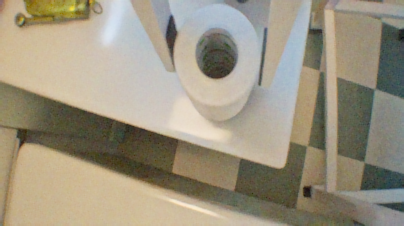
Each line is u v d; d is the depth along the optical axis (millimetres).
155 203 476
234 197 834
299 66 238
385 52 1018
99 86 248
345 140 1004
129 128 1060
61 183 489
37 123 553
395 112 998
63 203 486
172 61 185
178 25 247
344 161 999
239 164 1024
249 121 237
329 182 801
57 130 631
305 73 1033
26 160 497
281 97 237
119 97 246
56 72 252
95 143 874
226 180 1022
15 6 261
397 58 1012
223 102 164
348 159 998
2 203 480
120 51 249
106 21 252
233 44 177
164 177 782
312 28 973
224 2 246
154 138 1051
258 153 235
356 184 989
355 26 1033
